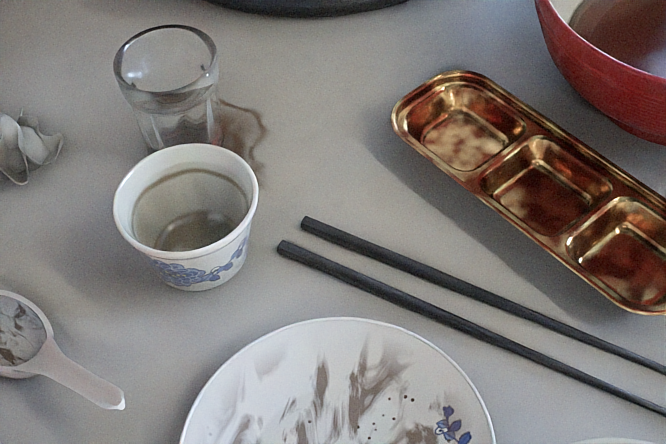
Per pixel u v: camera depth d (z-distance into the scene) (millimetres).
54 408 508
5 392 515
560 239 539
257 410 491
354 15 693
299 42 678
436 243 563
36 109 649
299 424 488
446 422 479
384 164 603
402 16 690
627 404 493
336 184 595
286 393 498
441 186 589
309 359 505
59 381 487
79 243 576
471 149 607
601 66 532
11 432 500
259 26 690
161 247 562
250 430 486
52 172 612
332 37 679
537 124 594
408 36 676
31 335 534
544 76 645
